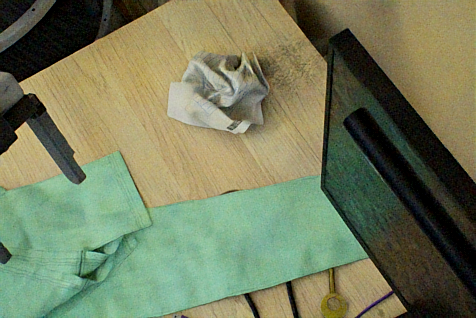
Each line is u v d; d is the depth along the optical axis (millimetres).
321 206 915
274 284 879
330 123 641
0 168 981
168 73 1019
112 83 1020
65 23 1432
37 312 872
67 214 932
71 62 1041
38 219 924
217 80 949
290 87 993
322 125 966
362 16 1007
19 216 931
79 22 1430
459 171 472
